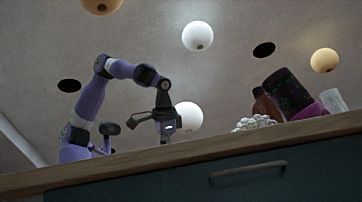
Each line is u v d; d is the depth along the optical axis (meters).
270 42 3.516
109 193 0.724
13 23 2.869
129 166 0.728
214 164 0.735
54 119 4.028
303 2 3.155
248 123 0.828
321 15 3.320
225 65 3.704
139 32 3.152
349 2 3.239
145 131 4.538
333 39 3.626
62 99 3.757
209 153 0.727
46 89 3.588
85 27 3.014
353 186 0.686
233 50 3.533
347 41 3.685
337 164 0.711
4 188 0.728
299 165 0.717
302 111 0.782
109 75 1.089
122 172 0.734
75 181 0.735
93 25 3.009
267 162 0.688
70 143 1.069
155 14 3.014
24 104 3.729
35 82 3.478
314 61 3.437
